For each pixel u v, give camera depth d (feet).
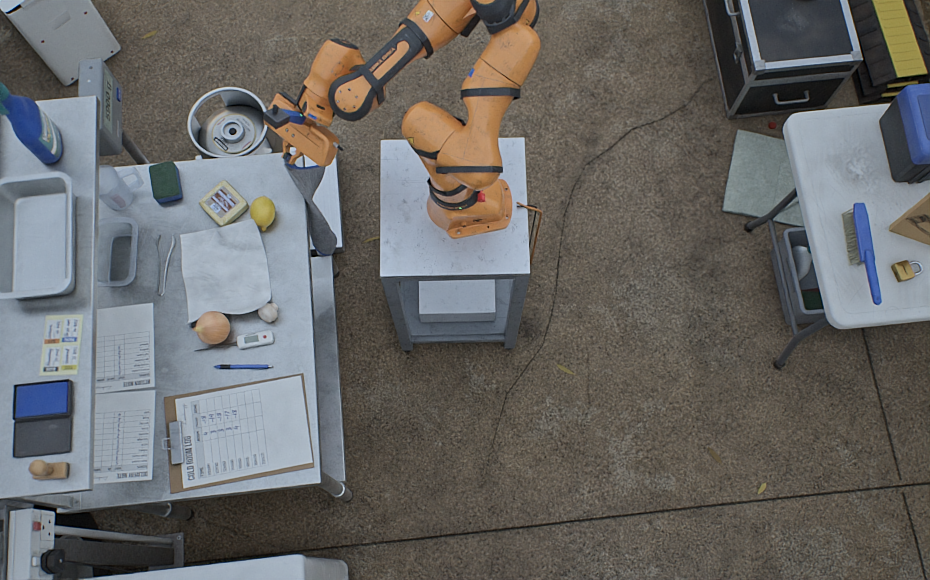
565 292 10.120
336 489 8.294
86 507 6.677
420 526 9.346
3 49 11.017
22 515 5.940
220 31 11.108
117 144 7.977
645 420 9.689
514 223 7.502
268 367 6.981
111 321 7.102
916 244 7.713
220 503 9.411
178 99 10.825
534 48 6.176
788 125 8.059
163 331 7.081
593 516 9.385
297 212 7.390
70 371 5.842
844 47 9.794
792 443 9.625
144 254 7.273
